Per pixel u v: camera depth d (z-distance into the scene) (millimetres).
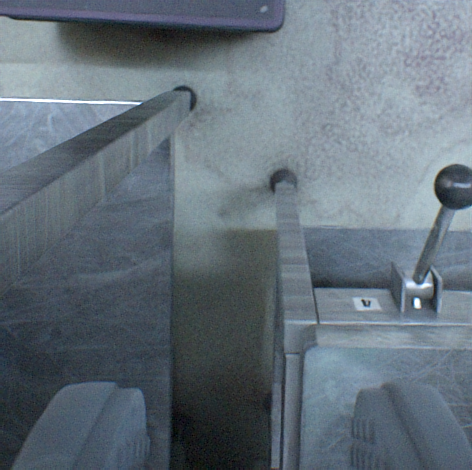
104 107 811
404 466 65
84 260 837
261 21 785
